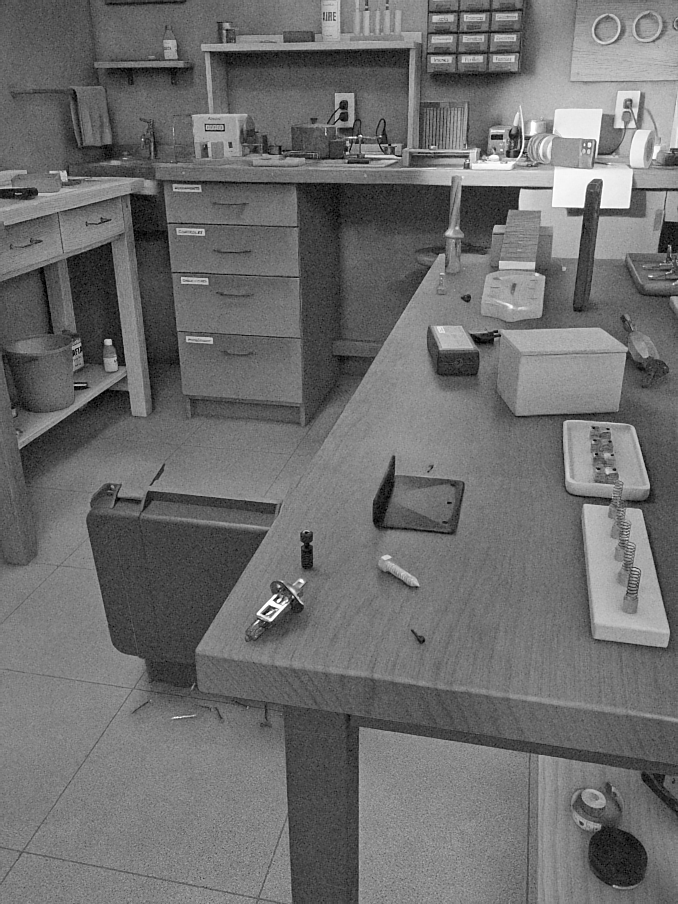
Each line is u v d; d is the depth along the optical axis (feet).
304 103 10.199
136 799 4.693
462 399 2.660
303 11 9.791
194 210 8.949
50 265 9.592
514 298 2.854
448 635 1.519
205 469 8.726
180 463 8.870
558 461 2.217
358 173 8.318
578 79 9.385
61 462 8.915
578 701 1.355
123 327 9.705
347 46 9.232
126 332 9.723
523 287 3.008
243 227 8.904
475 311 3.694
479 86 9.695
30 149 9.324
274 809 4.619
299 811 1.727
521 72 9.541
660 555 1.772
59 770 4.897
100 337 11.200
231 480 8.478
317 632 1.530
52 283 9.679
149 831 4.491
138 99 10.628
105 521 4.627
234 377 9.647
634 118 9.081
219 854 4.354
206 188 8.823
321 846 1.754
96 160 10.491
